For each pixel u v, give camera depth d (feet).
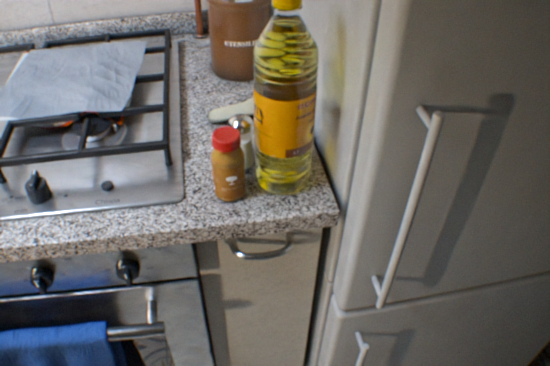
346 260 2.193
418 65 1.476
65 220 2.028
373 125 1.664
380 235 2.042
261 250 2.407
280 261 2.498
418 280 2.364
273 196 2.173
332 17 1.994
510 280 2.637
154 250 2.158
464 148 1.771
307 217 2.098
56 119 2.339
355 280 2.249
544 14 1.415
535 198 2.085
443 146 1.743
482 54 1.486
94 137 2.368
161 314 2.523
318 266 2.817
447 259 2.283
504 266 2.454
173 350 2.814
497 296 2.684
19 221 2.013
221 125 2.578
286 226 2.114
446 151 1.764
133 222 2.032
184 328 2.659
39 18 3.188
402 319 2.626
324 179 2.267
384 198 1.881
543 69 1.571
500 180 1.945
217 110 2.646
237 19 2.640
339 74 1.995
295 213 2.096
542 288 2.752
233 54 2.796
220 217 2.068
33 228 1.985
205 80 2.936
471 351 3.203
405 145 1.705
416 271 2.301
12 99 2.442
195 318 2.605
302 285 2.690
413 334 2.795
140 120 2.570
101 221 2.031
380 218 1.963
